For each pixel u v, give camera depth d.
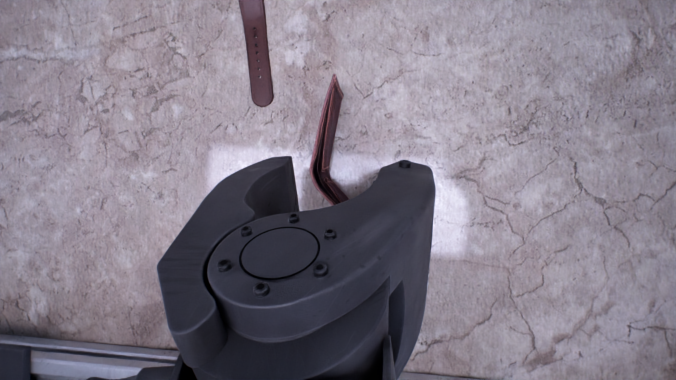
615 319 0.262
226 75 0.270
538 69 0.260
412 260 0.119
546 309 0.264
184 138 0.273
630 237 0.260
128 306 0.278
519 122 0.262
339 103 0.258
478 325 0.266
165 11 0.271
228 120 0.271
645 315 0.261
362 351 0.085
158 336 0.277
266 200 0.155
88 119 0.276
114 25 0.273
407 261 0.115
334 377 0.081
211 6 0.270
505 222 0.264
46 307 0.281
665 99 0.257
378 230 0.105
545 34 0.259
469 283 0.266
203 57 0.271
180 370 0.091
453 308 0.267
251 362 0.082
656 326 0.261
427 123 0.265
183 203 0.274
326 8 0.266
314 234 0.105
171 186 0.274
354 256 0.095
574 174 0.261
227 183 0.142
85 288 0.279
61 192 0.278
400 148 0.266
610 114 0.259
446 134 0.264
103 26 0.274
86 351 0.267
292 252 0.098
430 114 0.264
